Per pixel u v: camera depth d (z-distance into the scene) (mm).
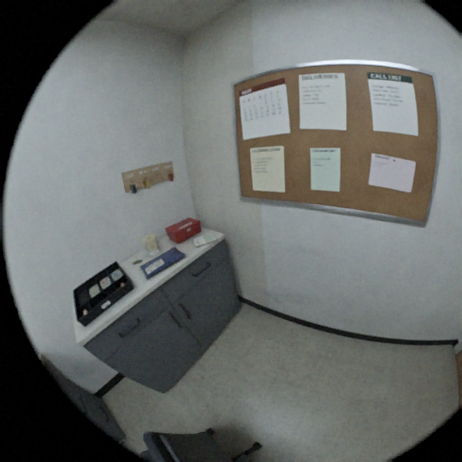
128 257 784
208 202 1164
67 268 380
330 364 856
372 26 257
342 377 732
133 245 818
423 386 368
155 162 883
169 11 286
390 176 550
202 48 647
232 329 1225
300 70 528
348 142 589
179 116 945
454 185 390
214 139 917
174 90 818
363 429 295
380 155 540
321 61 464
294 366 888
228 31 531
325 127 607
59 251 340
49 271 260
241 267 1281
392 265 690
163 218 1024
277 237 984
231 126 827
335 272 883
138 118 670
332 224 786
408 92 354
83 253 490
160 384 526
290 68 537
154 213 950
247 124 767
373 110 475
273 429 430
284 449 279
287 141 715
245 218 1047
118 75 410
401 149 482
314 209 803
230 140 868
